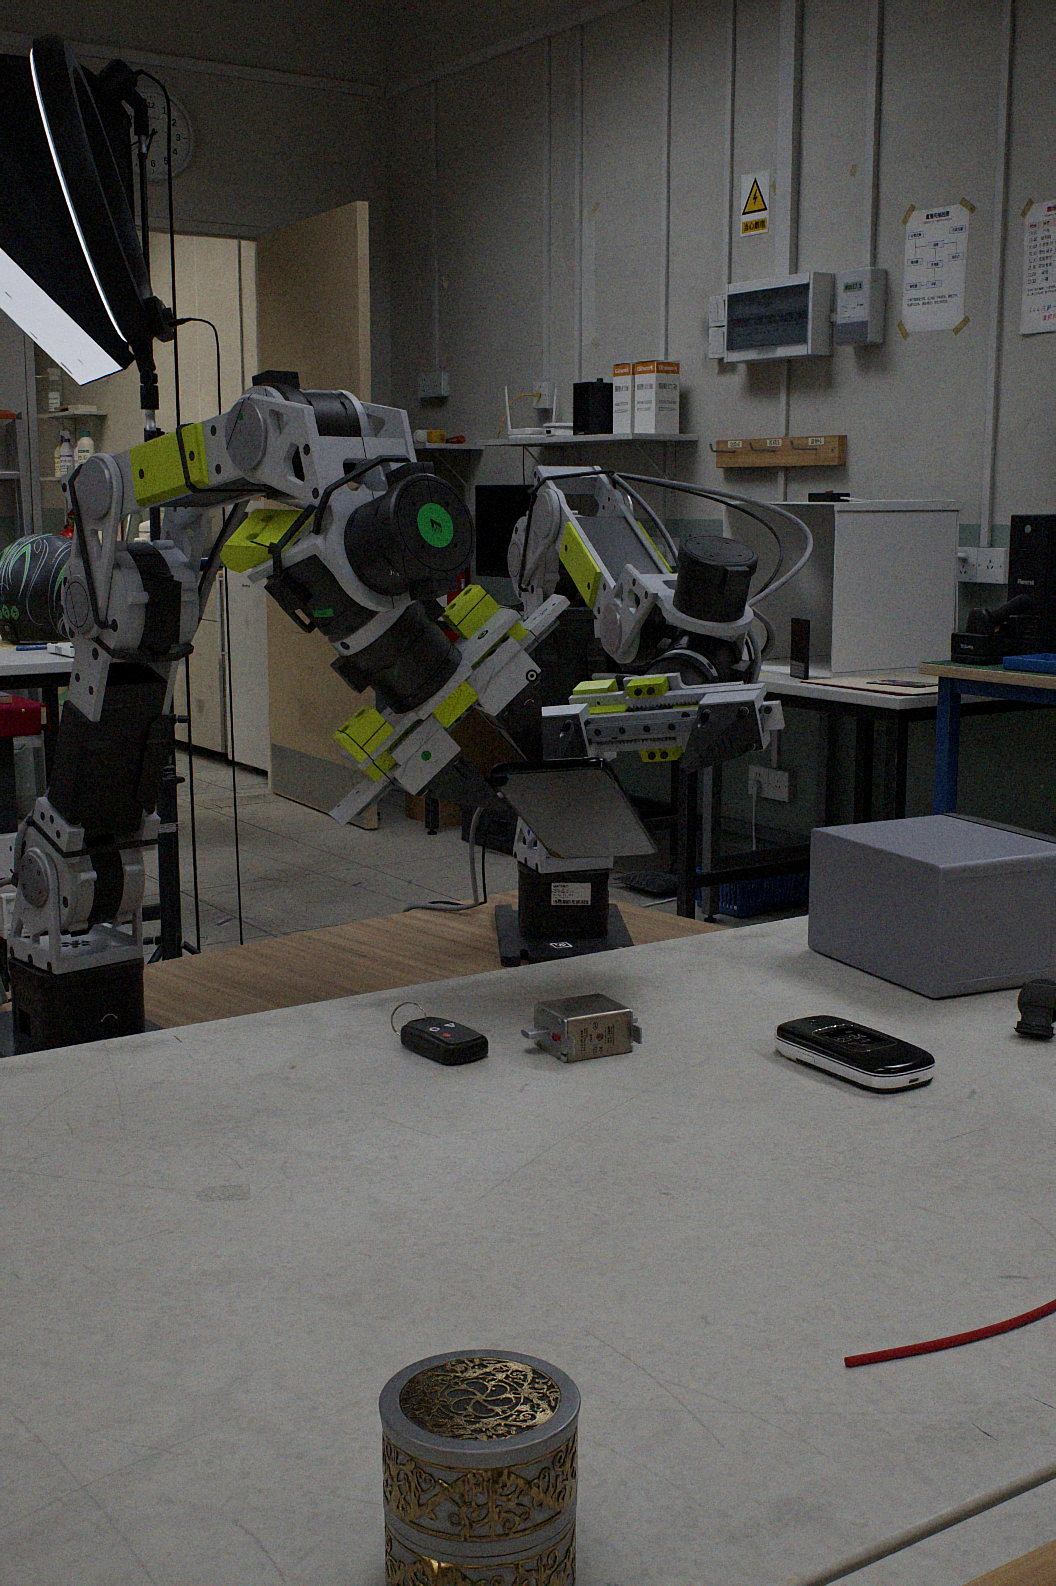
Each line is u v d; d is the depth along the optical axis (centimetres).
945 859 125.0
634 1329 75.5
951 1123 100.4
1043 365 411.4
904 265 444.5
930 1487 63.5
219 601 704.3
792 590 444.5
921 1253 83.1
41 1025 131.9
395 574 99.0
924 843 130.6
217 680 721.2
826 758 476.6
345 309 567.3
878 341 451.5
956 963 124.9
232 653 707.1
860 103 452.0
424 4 622.3
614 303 546.6
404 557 97.0
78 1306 77.7
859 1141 97.6
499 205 594.7
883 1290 79.3
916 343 443.8
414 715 107.7
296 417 100.7
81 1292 79.0
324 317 582.4
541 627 111.0
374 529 98.2
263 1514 61.8
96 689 122.5
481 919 179.5
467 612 110.5
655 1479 64.0
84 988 132.1
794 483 486.1
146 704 125.9
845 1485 63.6
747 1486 63.6
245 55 616.9
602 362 554.6
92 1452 65.8
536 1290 79.3
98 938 137.4
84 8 583.7
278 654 644.1
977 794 440.9
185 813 620.8
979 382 427.9
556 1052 111.9
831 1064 108.0
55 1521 61.4
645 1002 124.4
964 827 136.6
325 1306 77.7
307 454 100.3
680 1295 78.8
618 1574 58.4
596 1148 96.5
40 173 307.9
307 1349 73.8
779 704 125.6
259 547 104.6
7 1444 66.4
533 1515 54.5
